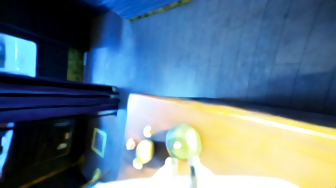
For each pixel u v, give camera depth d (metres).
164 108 0.289
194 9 1.251
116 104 1.920
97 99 1.618
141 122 0.333
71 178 2.406
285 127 0.173
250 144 0.192
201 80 1.178
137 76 1.722
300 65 0.828
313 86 0.798
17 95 1.298
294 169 0.169
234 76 1.019
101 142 2.195
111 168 1.981
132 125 0.354
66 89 1.375
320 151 0.159
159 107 0.298
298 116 0.394
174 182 0.112
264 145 0.183
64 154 2.307
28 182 2.273
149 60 1.595
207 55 1.154
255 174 0.189
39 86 1.248
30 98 1.195
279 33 0.887
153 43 1.563
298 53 0.835
